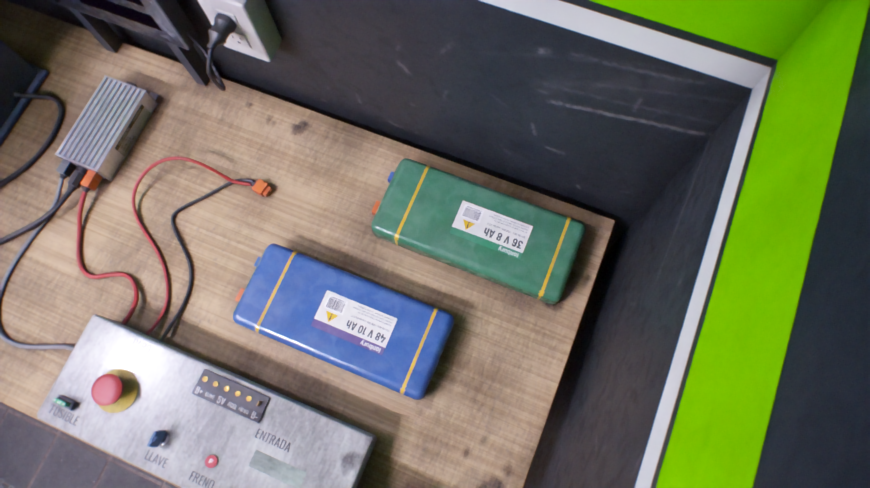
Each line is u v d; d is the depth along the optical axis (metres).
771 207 0.406
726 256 0.458
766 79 0.527
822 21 0.443
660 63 0.577
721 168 0.562
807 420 0.271
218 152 0.965
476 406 0.839
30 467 1.581
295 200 0.937
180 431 0.788
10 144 0.981
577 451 0.706
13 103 0.983
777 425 0.295
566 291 0.882
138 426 0.791
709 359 0.413
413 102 0.850
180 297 0.897
